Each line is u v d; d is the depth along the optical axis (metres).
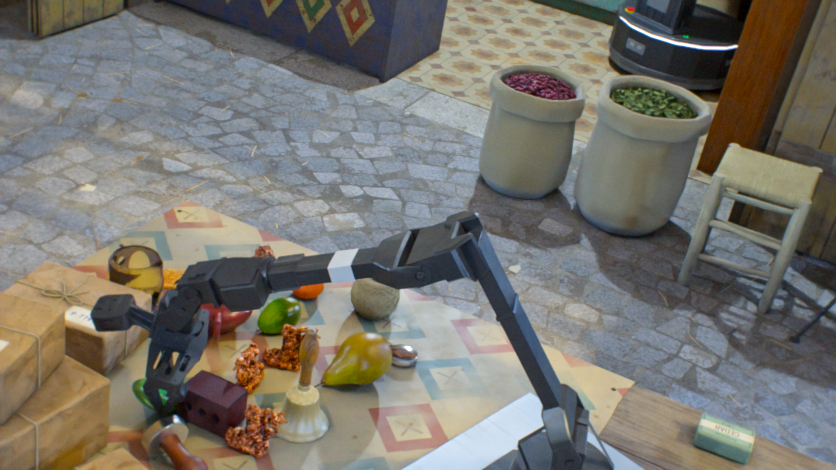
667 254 3.781
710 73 4.998
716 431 1.663
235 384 1.538
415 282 1.293
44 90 4.060
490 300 1.323
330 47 4.667
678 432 1.692
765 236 3.721
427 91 4.636
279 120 4.175
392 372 1.699
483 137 3.942
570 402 1.403
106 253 1.850
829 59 3.618
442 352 1.764
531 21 5.580
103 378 1.418
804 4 3.986
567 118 3.771
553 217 3.874
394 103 4.477
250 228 1.988
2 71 4.137
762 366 3.302
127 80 4.250
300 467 1.494
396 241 1.349
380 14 4.503
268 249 1.876
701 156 4.365
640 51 5.006
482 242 1.304
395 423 1.600
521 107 3.753
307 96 4.401
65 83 4.137
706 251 3.843
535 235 3.749
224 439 1.517
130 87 4.200
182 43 4.634
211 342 1.692
